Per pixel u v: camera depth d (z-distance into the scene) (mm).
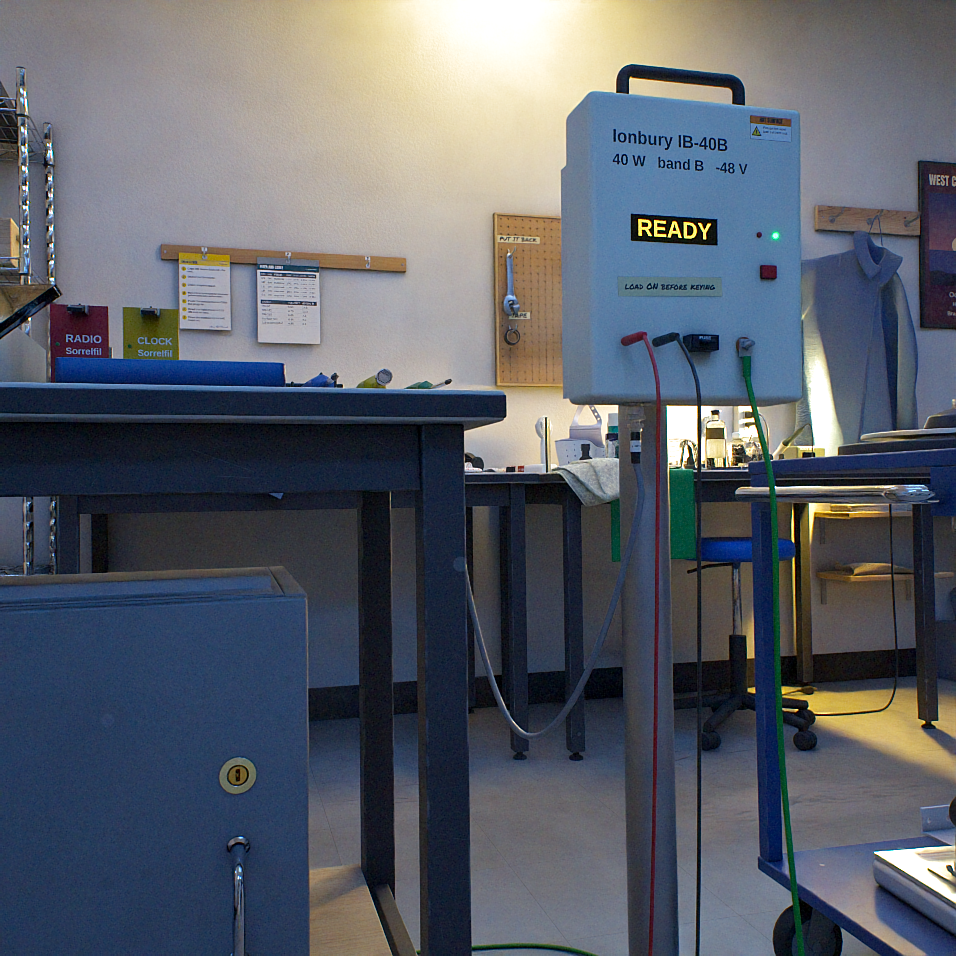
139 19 2851
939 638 3496
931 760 2447
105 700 788
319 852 1869
